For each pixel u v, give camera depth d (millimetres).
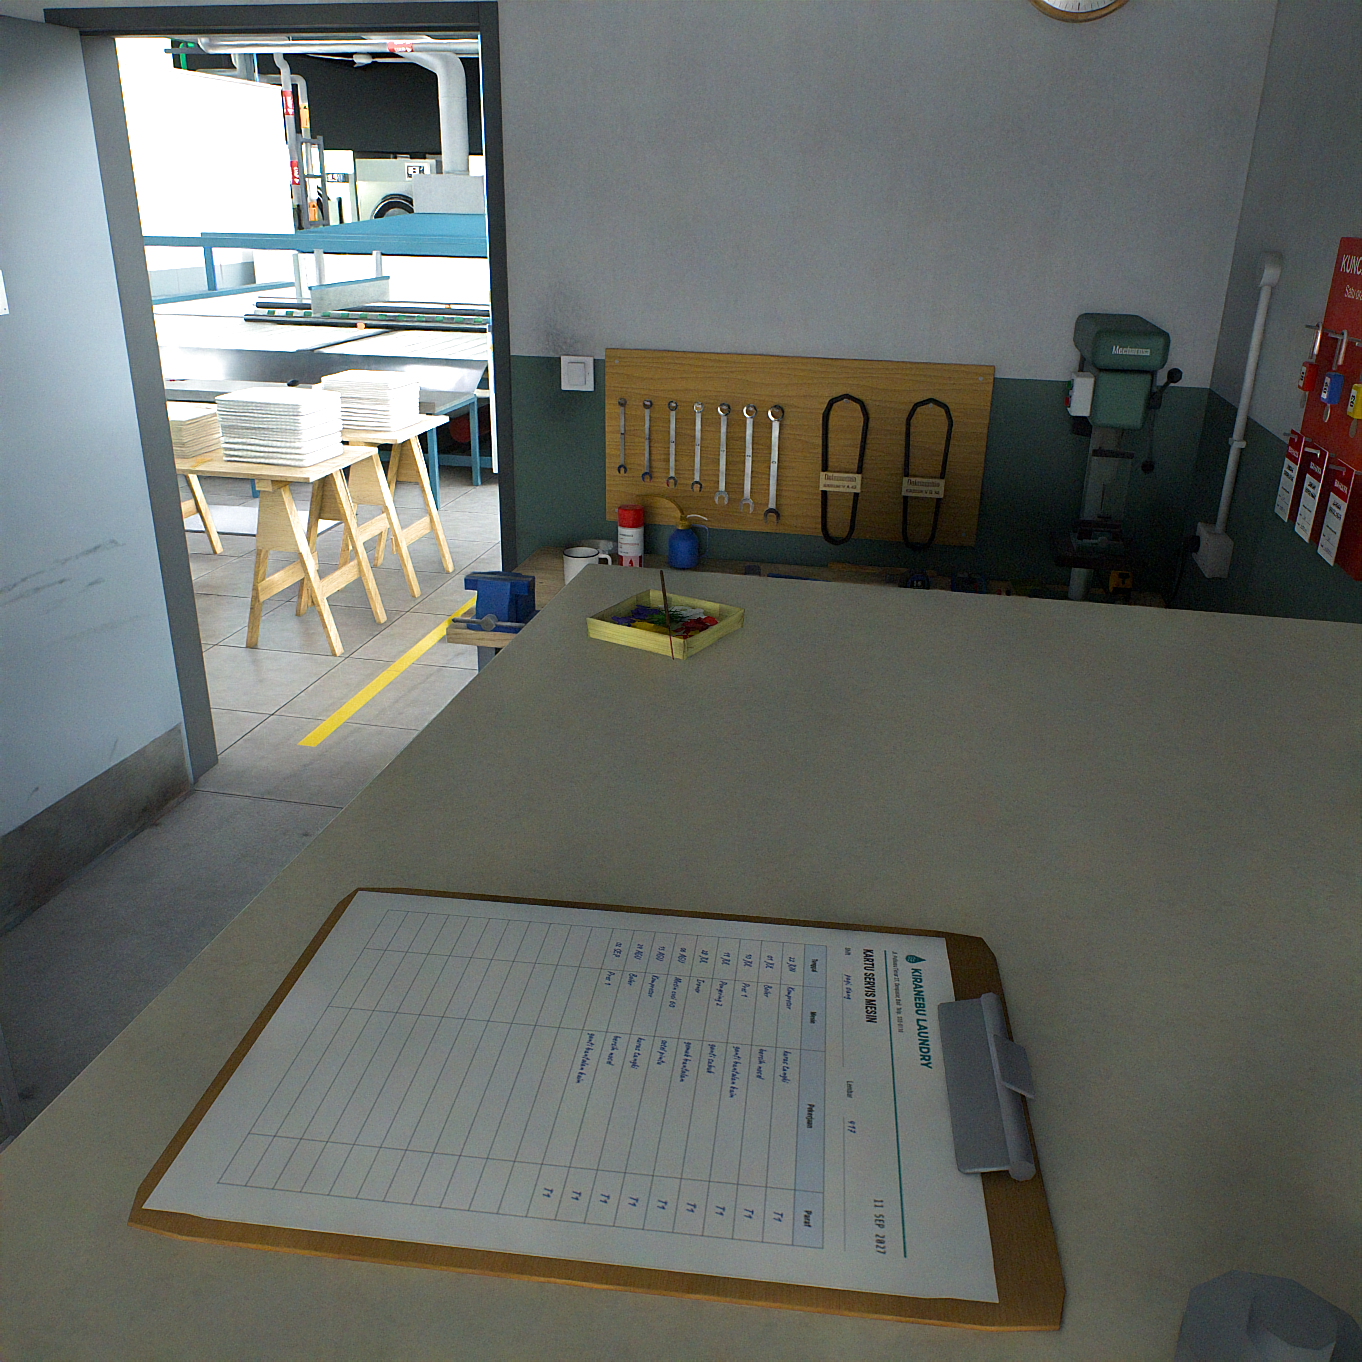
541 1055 494
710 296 2894
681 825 686
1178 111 2553
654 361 2948
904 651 956
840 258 2802
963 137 2655
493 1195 424
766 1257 402
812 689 879
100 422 3172
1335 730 827
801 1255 403
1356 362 1749
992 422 2871
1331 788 744
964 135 2653
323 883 621
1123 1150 456
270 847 3472
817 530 3024
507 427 3113
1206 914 609
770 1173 437
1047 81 2582
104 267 3123
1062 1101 480
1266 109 2458
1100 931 593
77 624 3169
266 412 4644
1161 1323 385
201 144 9408
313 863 639
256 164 10184
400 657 4904
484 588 2513
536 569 3018
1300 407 1914
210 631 5149
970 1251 405
